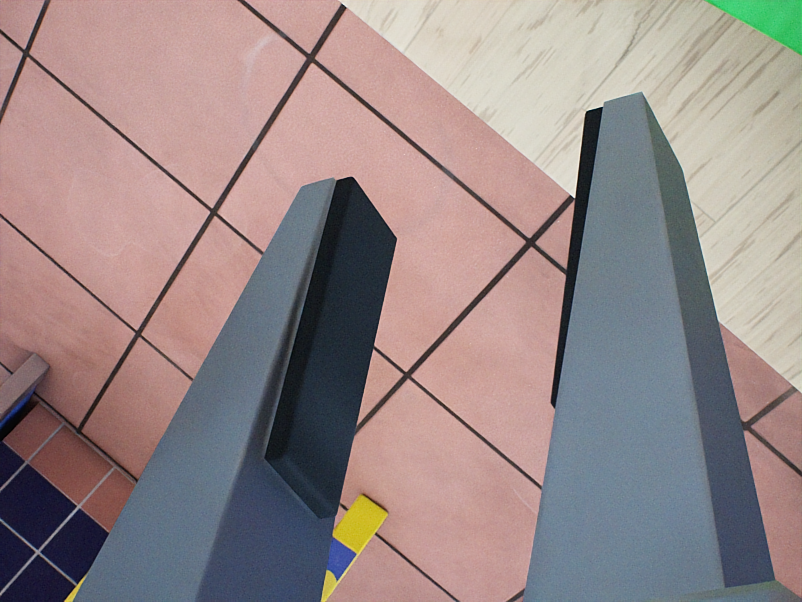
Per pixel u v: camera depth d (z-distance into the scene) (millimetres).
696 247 131
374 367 1922
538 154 420
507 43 403
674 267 117
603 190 127
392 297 1831
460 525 2025
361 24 1609
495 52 407
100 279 2096
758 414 1656
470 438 1912
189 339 2076
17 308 2240
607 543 101
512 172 1628
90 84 1873
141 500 127
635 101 134
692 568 96
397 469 2020
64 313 2187
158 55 1785
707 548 97
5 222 2129
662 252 118
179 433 131
